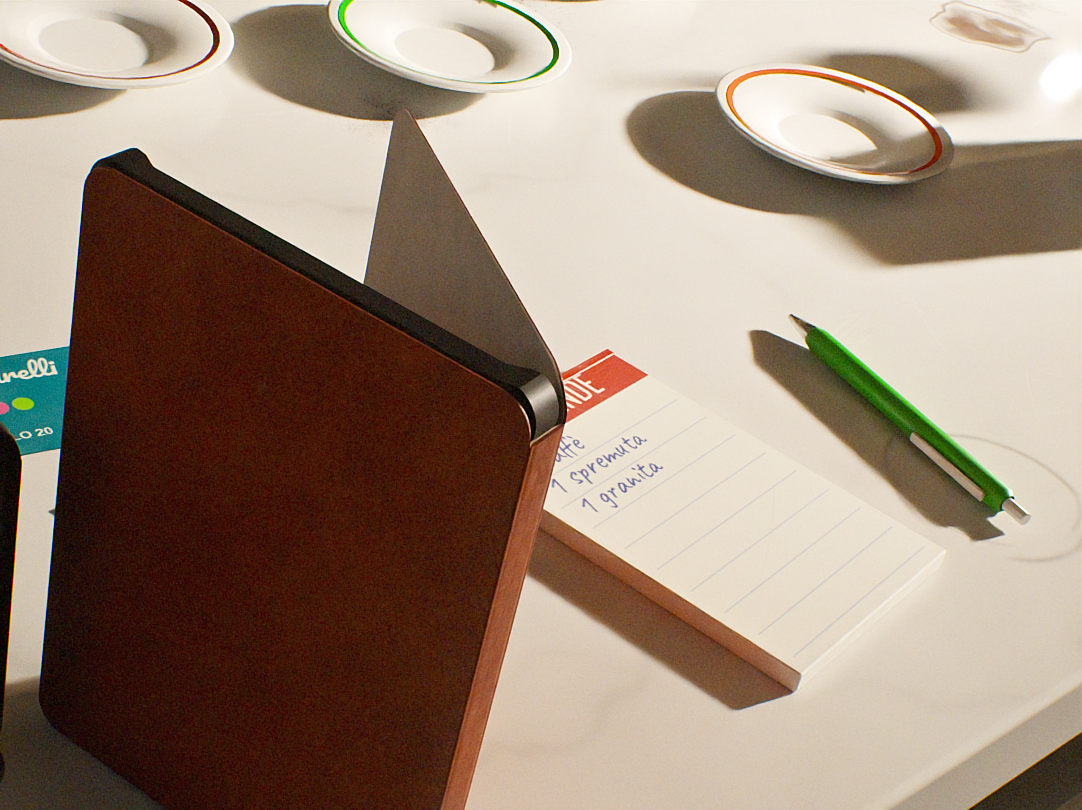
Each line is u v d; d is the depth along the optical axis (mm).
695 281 834
